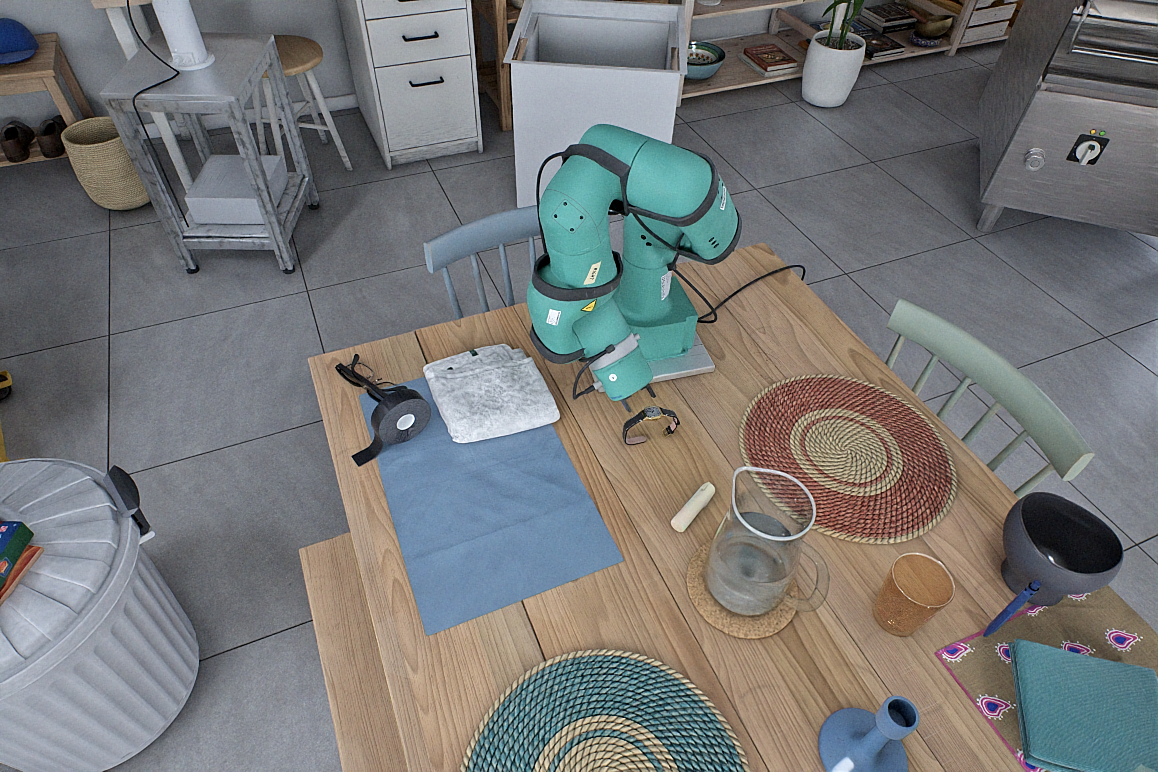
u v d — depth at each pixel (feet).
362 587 4.096
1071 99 7.820
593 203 2.691
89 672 4.003
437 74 9.225
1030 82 8.204
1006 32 13.344
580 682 2.783
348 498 3.336
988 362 3.911
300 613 5.523
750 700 2.773
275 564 5.795
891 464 3.548
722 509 3.359
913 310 4.139
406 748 2.620
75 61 9.288
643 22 9.274
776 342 4.147
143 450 6.522
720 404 3.807
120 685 4.258
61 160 9.733
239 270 8.292
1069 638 2.985
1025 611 3.059
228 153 10.004
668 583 3.094
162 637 4.550
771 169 10.183
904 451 3.605
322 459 6.513
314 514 6.121
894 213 9.517
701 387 3.886
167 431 6.677
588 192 2.682
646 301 3.727
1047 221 9.490
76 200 9.120
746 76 11.790
